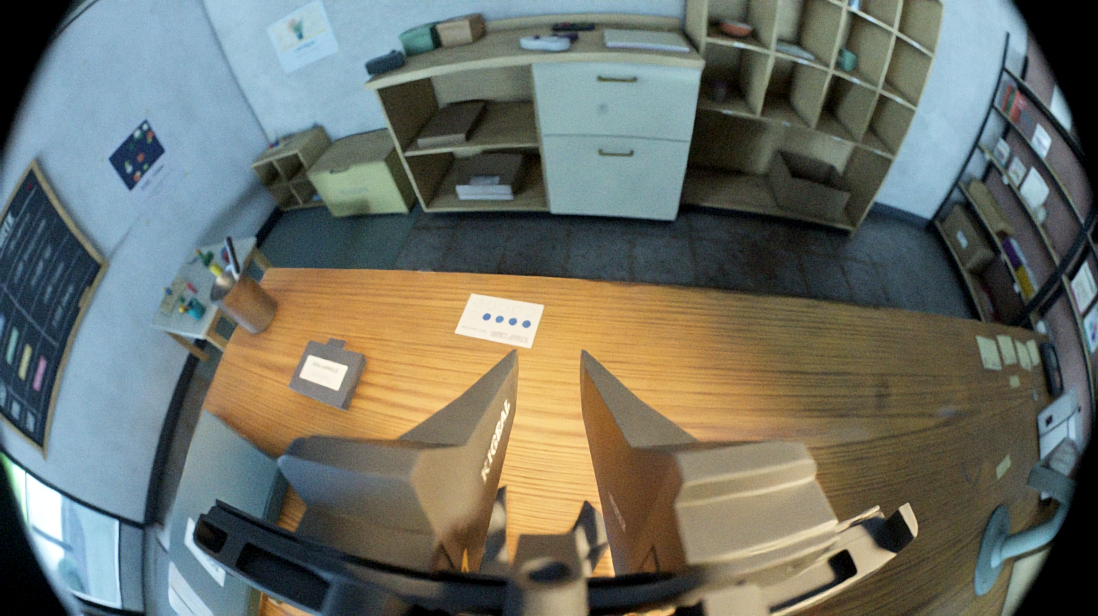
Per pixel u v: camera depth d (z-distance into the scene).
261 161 1.783
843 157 1.431
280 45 1.307
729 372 0.329
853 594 0.167
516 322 0.390
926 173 1.211
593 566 0.241
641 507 0.062
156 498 1.010
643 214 1.585
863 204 1.356
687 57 0.916
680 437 0.071
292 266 1.886
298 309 0.444
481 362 0.369
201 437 0.314
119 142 0.717
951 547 0.132
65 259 0.493
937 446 0.217
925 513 0.180
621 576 0.052
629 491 0.069
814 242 1.552
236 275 0.375
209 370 1.516
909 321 0.317
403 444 0.058
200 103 1.237
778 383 0.314
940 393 0.251
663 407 0.320
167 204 1.218
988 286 0.998
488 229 1.813
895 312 0.329
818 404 0.292
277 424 0.345
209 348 1.613
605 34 1.061
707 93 1.286
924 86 0.637
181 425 1.315
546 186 1.566
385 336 0.400
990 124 0.582
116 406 0.865
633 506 0.067
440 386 0.358
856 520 0.050
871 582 0.166
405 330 0.402
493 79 1.571
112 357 0.876
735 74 1.290
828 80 0.892
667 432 0.074
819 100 0.991
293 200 2.235
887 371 0.290
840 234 1.560
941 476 0.194
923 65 0.582
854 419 0.273
